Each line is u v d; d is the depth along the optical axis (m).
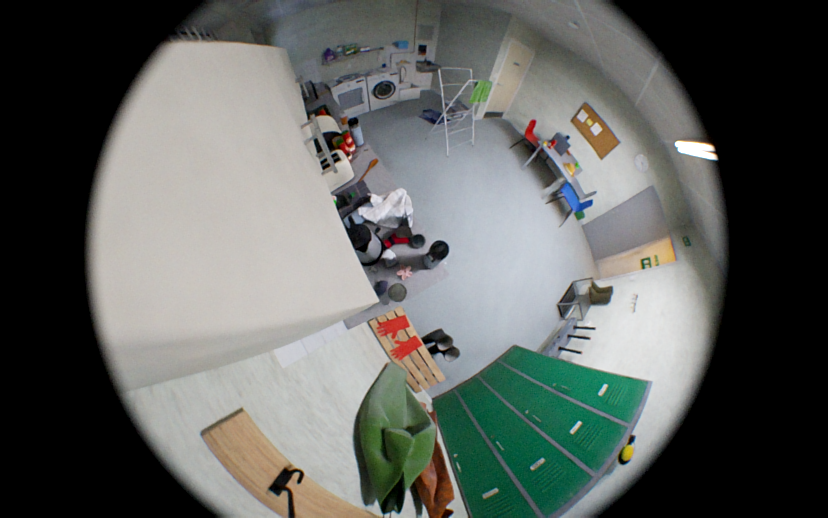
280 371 0.245
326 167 0.867
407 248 0.943
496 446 0.430
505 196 2.099
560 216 2.108
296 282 0.082
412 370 1.191
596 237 1.760
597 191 1.461
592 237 1.871
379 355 1.064
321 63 1.223
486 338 1.676
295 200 0.133
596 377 0.325
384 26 0.861
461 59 1.487
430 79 2.502
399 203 0.973
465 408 1.042
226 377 0.095
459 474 0.307
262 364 0.205
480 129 2.449
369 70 1.755
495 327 1.706
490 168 2.205
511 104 2.194
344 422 0.292
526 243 1.952
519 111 2.163
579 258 1.949
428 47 1.531
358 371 0.634
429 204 2.010
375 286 0.892
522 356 1.285
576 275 1.875
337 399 0.361
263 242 0.063
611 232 1.334
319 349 0.478
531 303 1.771
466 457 0.446
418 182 2.077
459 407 1.099
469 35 0.870
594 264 1.942
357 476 0.118
